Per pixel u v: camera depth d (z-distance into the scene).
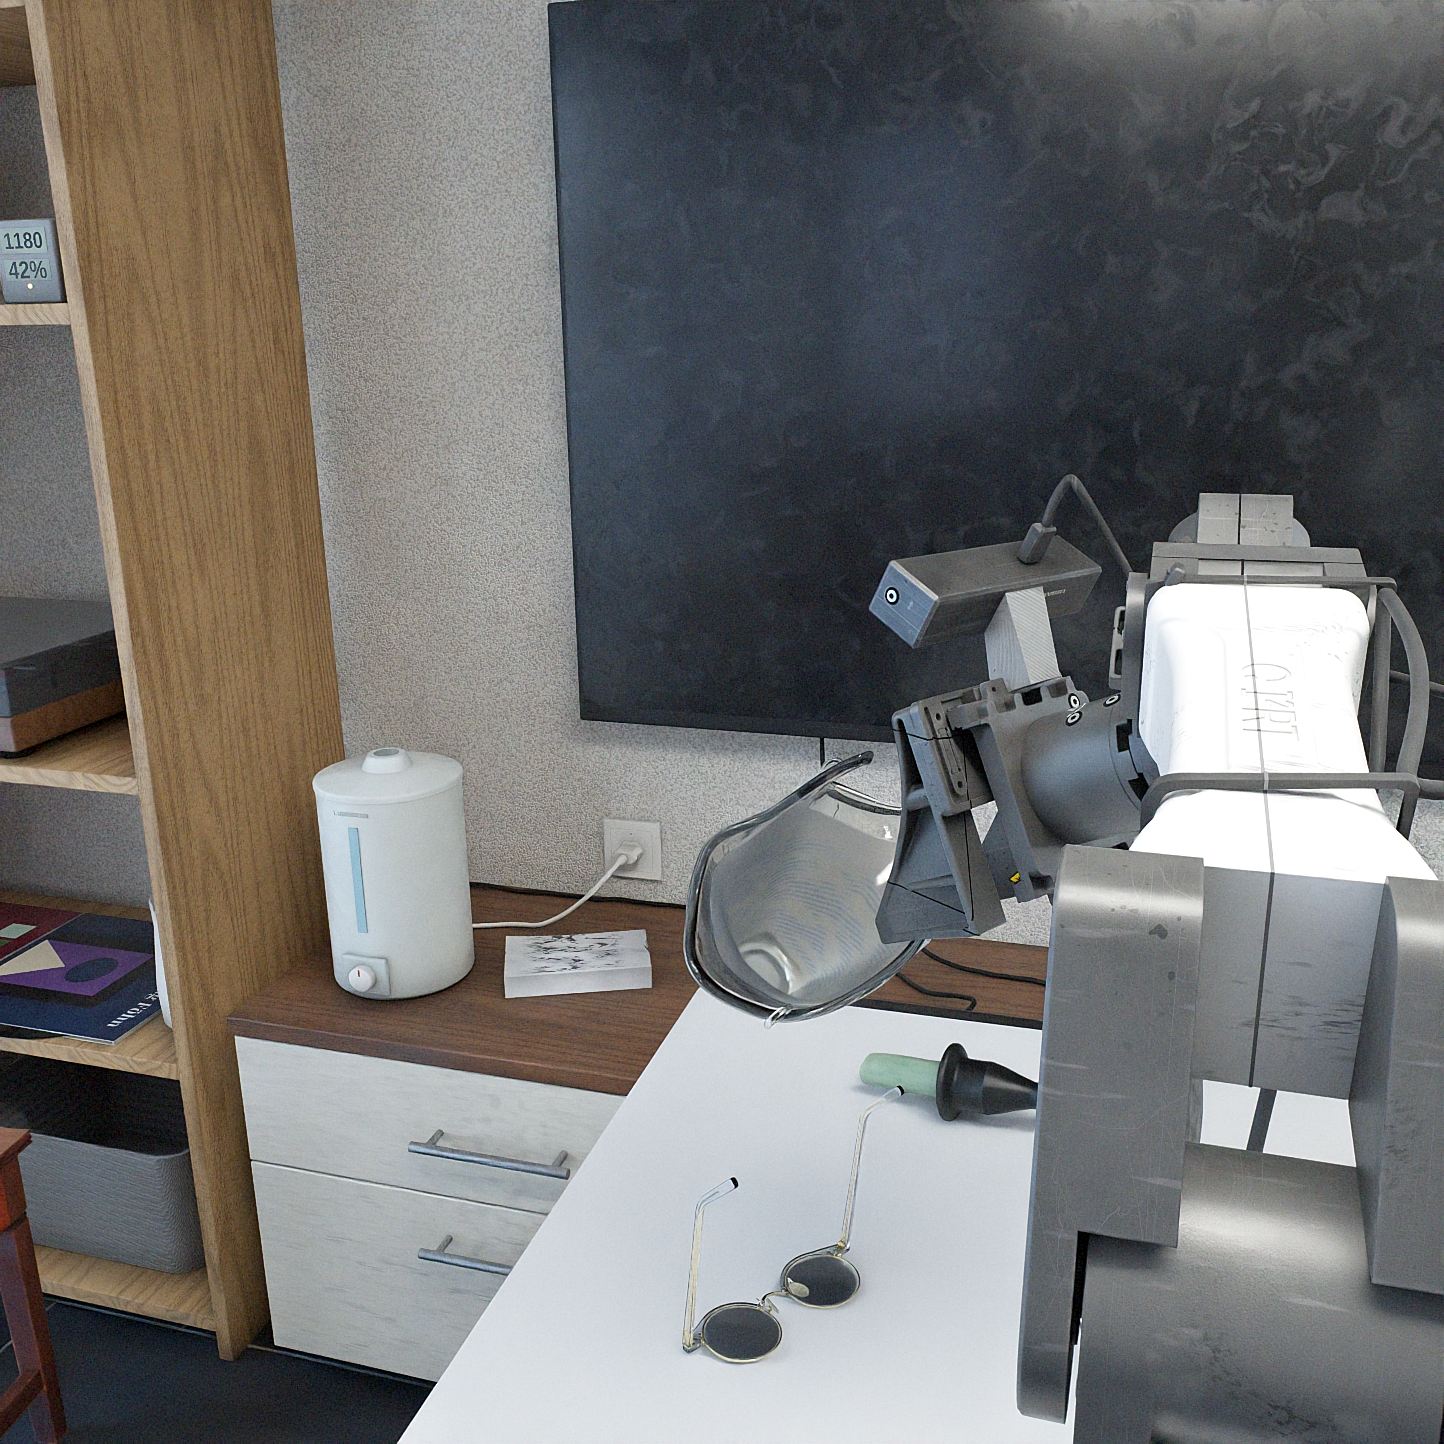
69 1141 1.832
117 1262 1.901
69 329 1.925
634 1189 0.978
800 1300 0.862
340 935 1.632
